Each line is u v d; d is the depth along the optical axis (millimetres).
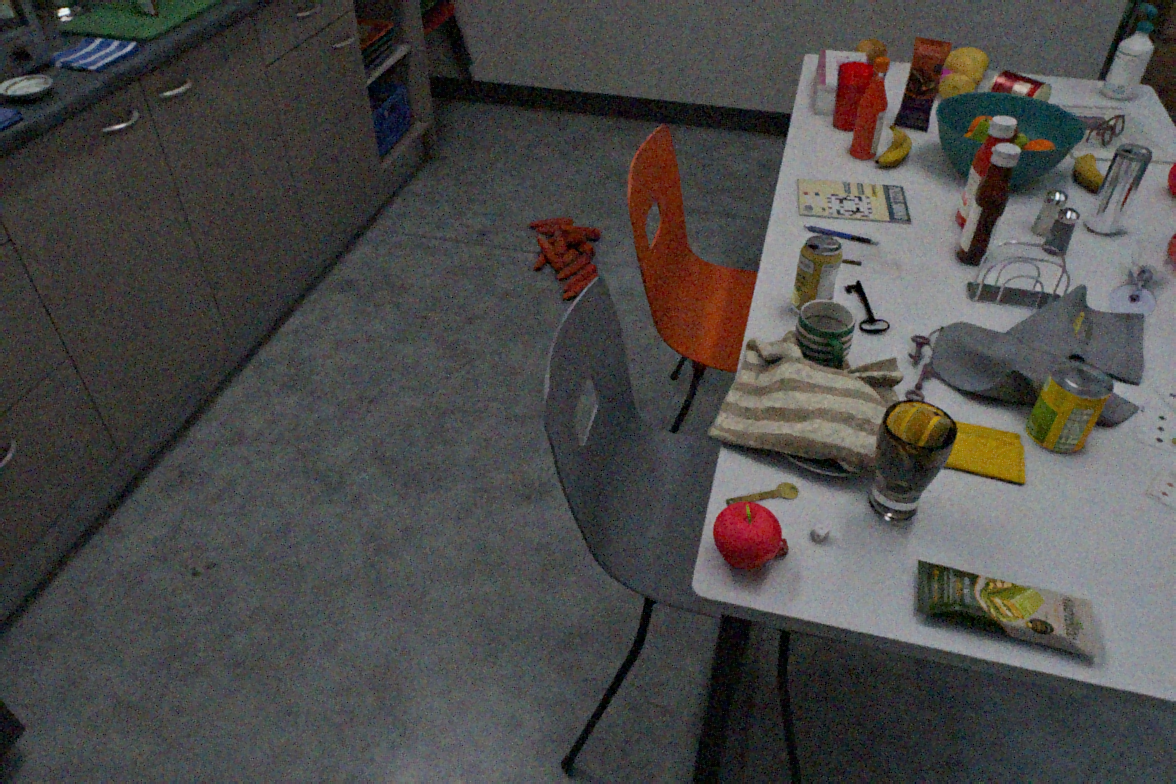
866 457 1091
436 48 3771
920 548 1042
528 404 2337
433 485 2112
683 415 1794
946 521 1074
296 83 2422
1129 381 1270
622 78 3637
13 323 1655
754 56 3437
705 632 1797
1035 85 1957
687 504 1495
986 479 1128
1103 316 1396
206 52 2046
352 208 2851
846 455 1095
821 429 1116
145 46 1882
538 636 1790
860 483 1123
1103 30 3062
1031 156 1616
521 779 1565
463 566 1926
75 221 1757
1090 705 1673
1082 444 1161
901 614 971
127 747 1611
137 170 1897
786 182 1751
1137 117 1990
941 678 1717
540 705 1674
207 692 1695
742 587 999
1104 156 1825
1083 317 1376
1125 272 1499
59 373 1784
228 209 2226
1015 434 1185
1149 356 1322
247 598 1862
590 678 1717
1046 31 3110
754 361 1307
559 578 1901
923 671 1728
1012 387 1217
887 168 1798
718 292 1976
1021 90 1973
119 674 1725
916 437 984
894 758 1593
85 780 1564
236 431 2258
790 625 980
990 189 1429
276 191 2418
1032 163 1632
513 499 2077
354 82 2726
